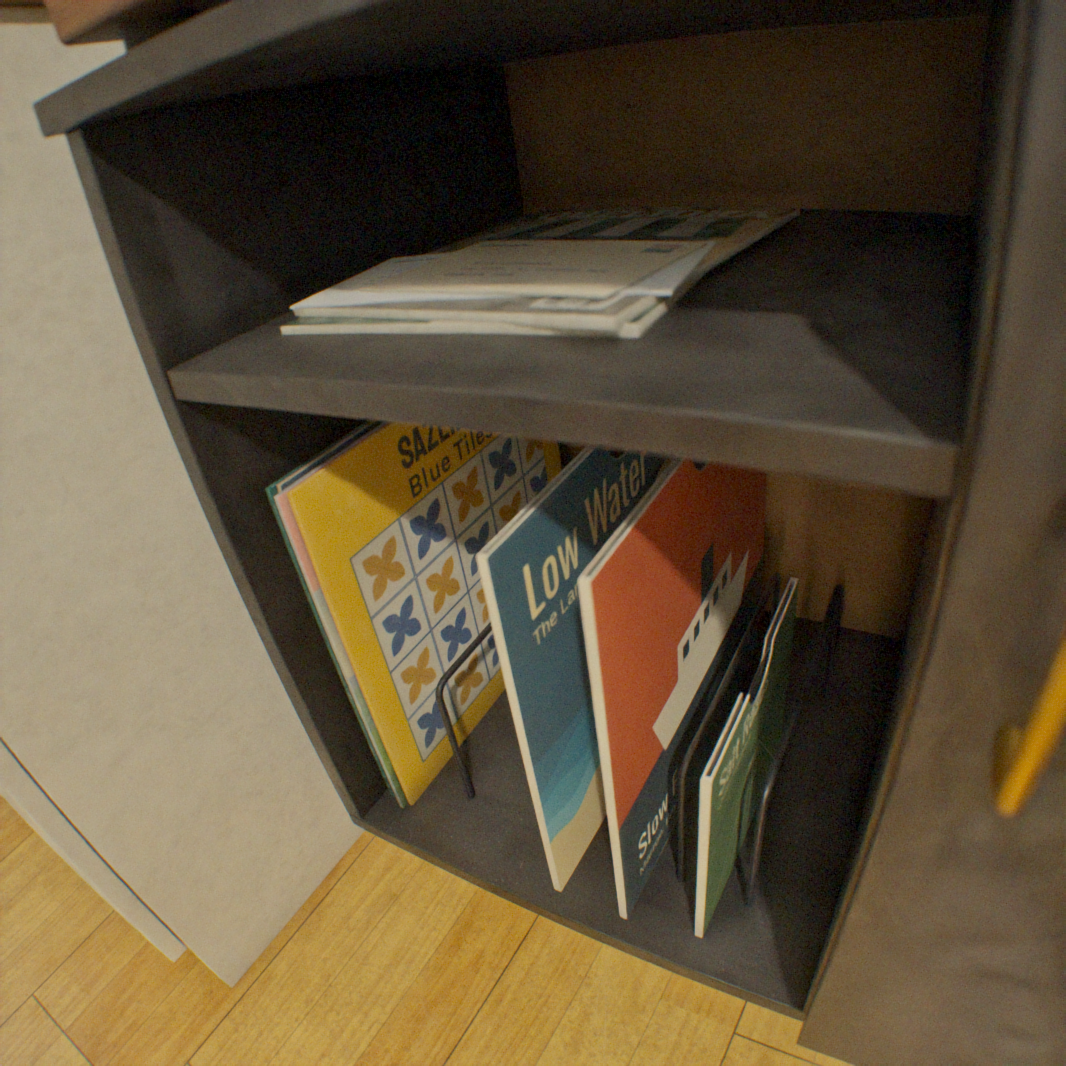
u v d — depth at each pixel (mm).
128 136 313
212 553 488
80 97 264
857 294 312
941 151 439
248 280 400
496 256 412
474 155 554
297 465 465
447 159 527
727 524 504
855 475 208
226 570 501
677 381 247
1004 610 184
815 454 211
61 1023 534
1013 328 146
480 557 342
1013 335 147
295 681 498
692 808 561
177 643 474
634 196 574
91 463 396
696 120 513
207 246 371
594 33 378
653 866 520
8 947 600
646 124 533
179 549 463
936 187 454
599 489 436
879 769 358
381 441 486
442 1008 536
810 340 267
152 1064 503
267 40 207
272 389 326
